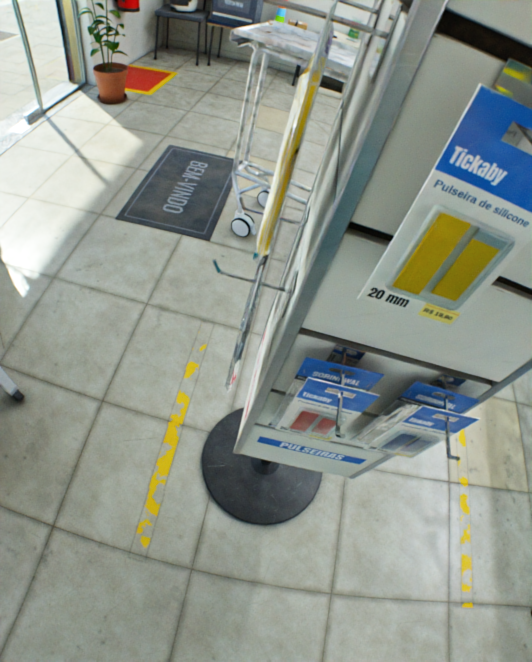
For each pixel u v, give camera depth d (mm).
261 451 682
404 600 1012
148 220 1738
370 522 1153
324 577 1022
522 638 985
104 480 1056
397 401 435
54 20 3410
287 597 968
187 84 2810
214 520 1065
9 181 1721
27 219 1592
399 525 1162
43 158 1884
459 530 1182
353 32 2972
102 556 925
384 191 222
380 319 321
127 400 1225
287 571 1015
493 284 264
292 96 3061
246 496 1103
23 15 3358
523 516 1252
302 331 363
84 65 2408
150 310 1455
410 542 1131
